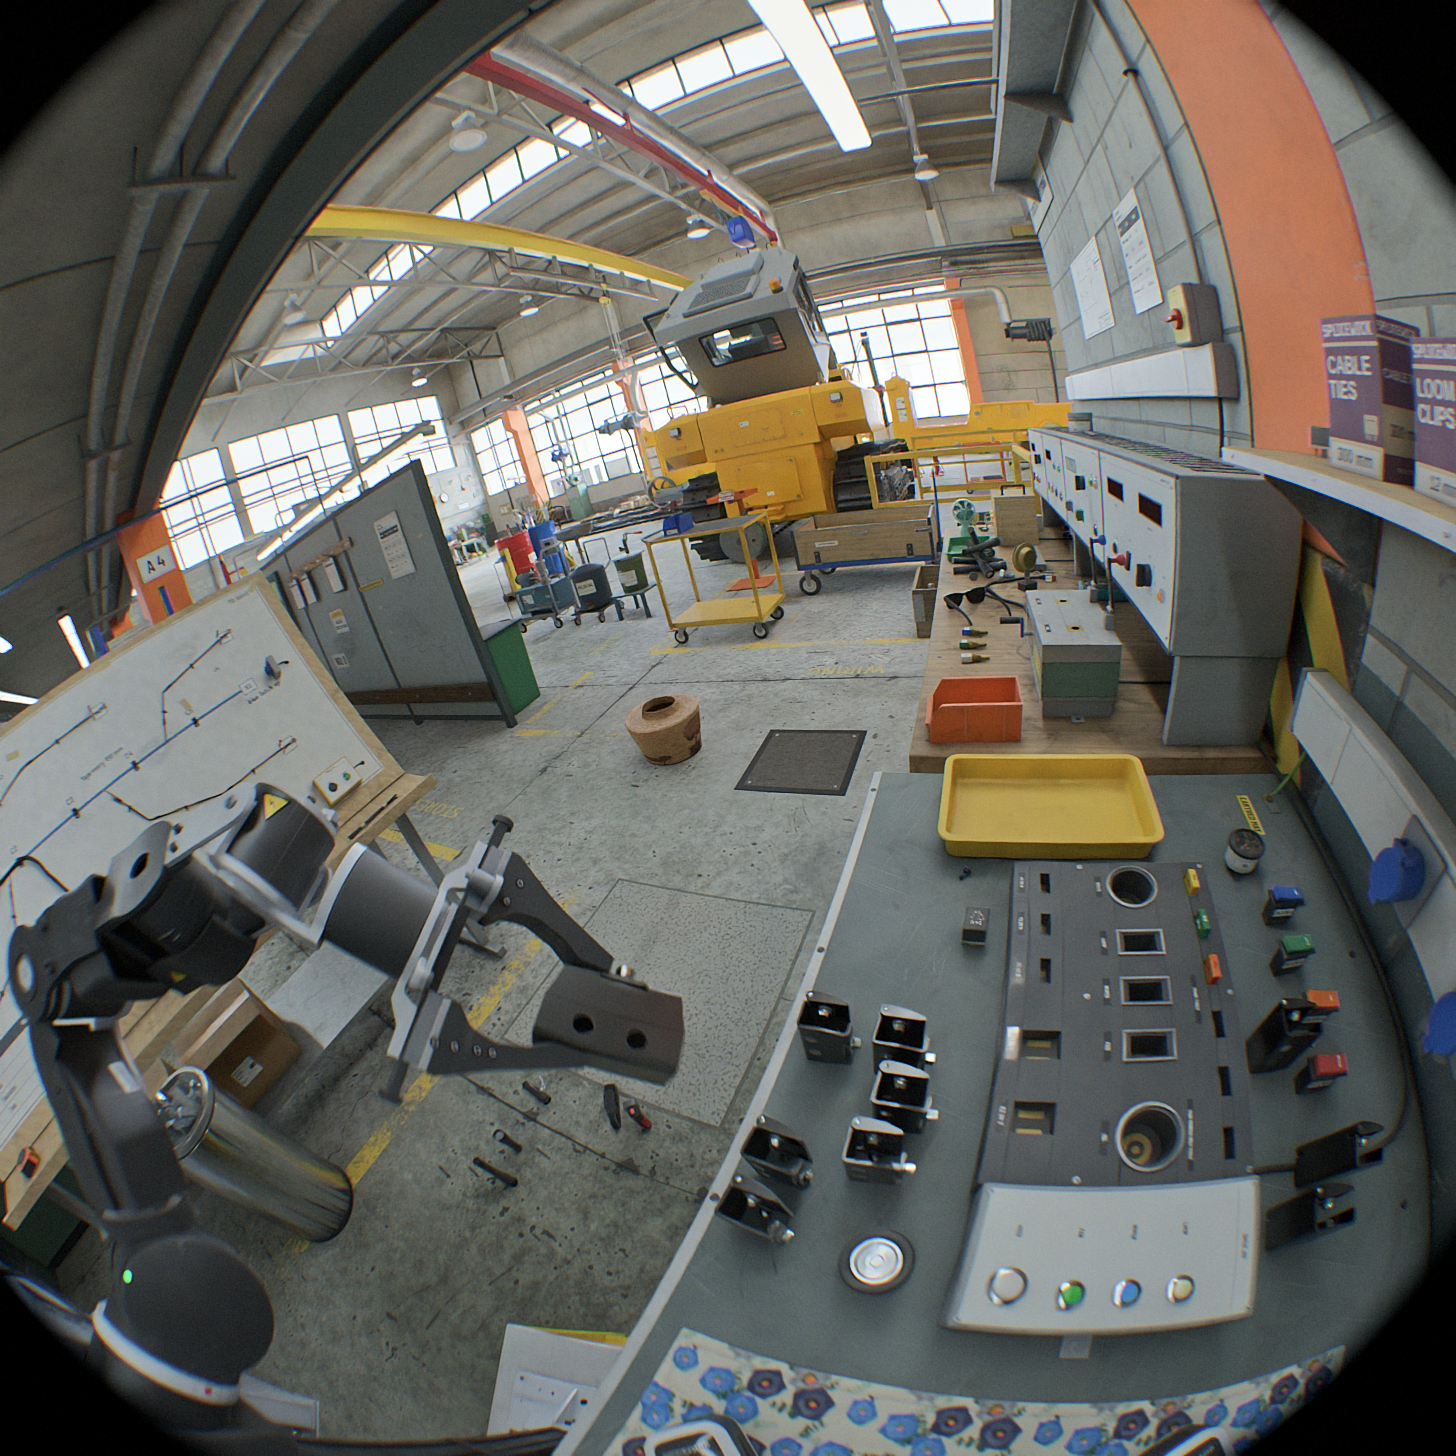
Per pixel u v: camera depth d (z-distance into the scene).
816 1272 0.283
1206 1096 0.257
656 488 13.399
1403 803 0.243
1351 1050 0.210
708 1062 1.339
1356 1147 0.112
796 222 12.993
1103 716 0.837
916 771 0.917
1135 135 0.435
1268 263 0.309
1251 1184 0.164
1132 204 0.610
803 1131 0.412
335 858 1.221
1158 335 0.793
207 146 0.370
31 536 1.397
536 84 1.917
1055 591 1.017
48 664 4.220
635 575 5.309
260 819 0.199
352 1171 1.037
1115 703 0.859
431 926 0.229
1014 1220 0.243
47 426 0.855
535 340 18.691
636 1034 0.288
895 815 0.785
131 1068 0.158
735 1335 0.240
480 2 0.354
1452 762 0.187
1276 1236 0.122
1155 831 0.539
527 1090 1.308
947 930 0.580
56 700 0.797
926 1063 0.408
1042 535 1.944
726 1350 0.227
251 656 1.365
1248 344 0.457
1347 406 0.203
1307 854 0.424
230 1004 1.134
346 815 1.426
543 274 8.651
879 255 12.759
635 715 2.897
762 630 4.085
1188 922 0.412
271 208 0.724
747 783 2.521
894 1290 0.251
